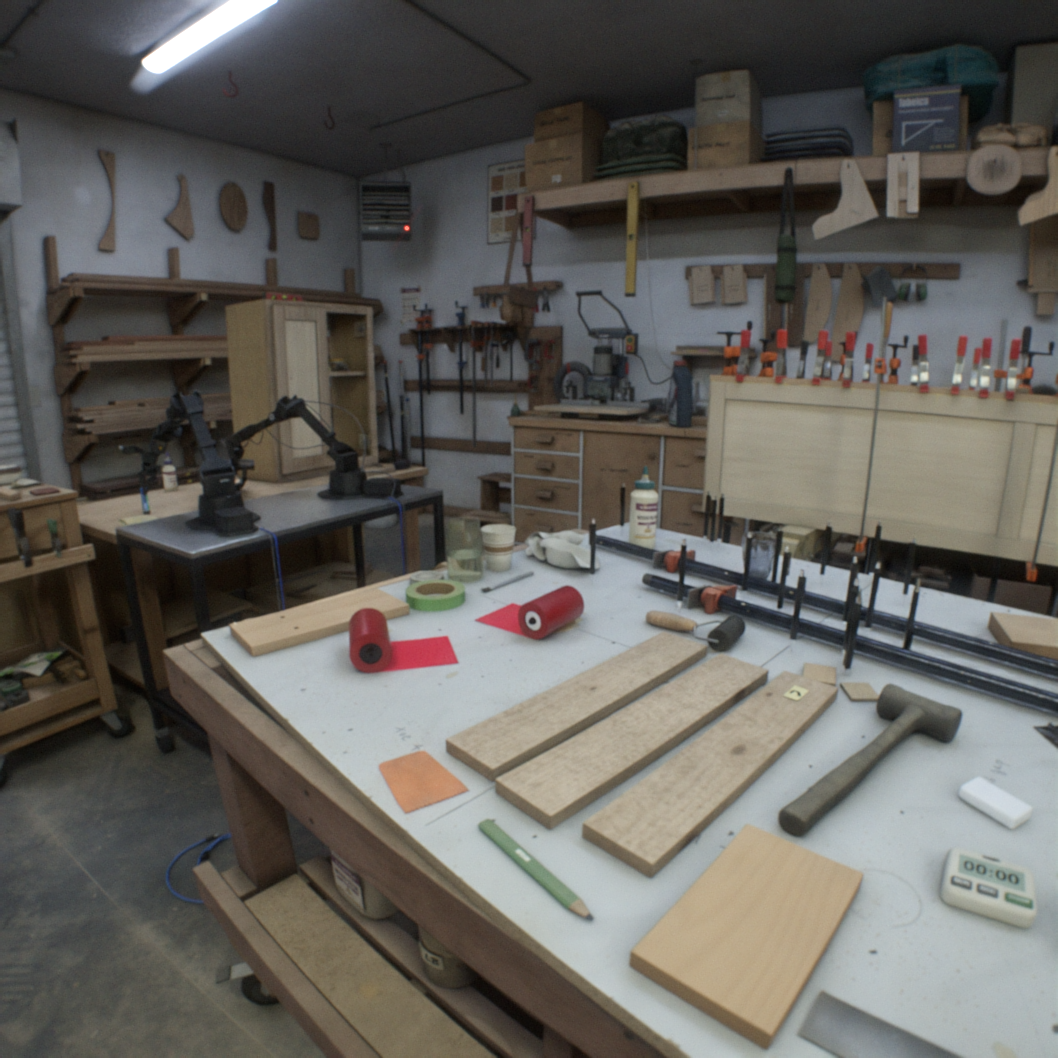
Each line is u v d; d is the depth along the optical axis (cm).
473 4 243.1
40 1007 102.1
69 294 298.7
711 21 251.1
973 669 84.8
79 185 319.7
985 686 82.7
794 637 99.7
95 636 186.3
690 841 58.7
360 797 67.4
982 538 167.0
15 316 299.6
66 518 174.1
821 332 182.3
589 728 76.4
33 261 307.8
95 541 234.1
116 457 370.7
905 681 89.4
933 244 303.0
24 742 168.9
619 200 332.6
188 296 367.5
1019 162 227.9
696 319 383.5
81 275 317.1
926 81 243.7
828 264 333.3
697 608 120.4
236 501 175.2
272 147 410.1
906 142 252.0
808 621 104.6
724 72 289.4
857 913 48.6
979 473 164.6
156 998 107.8
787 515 201.1
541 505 394.9
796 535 190.2
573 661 98.7
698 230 368.9
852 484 187.2
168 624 220.3
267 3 224.0
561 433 375.9
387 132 396.7
